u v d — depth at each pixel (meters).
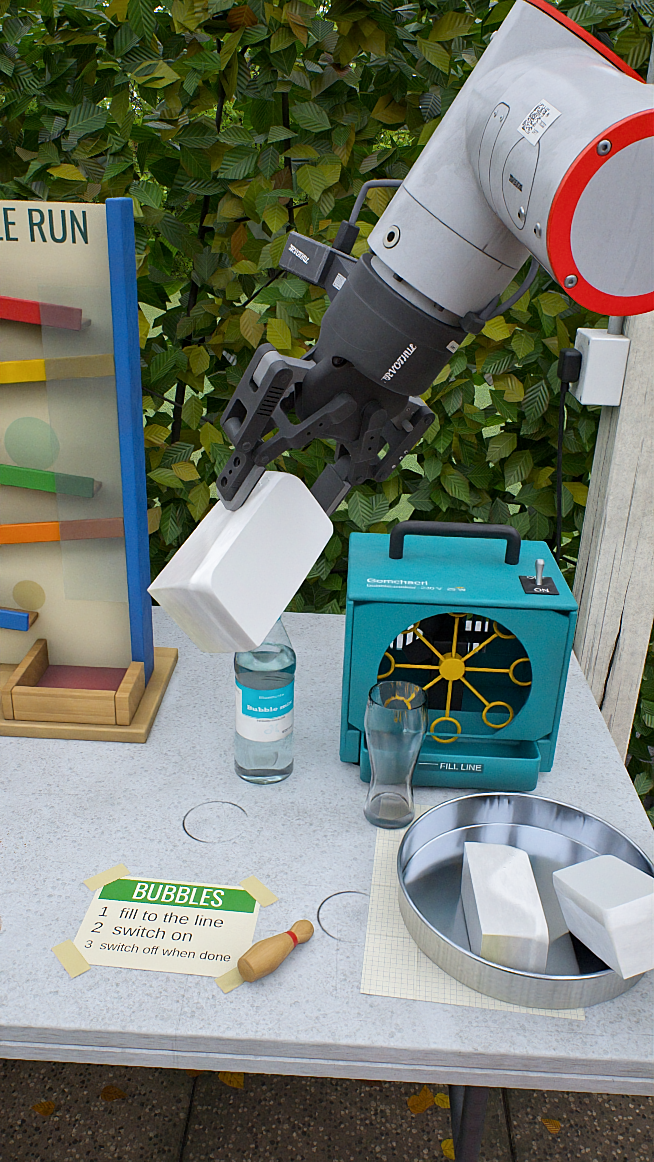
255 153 1.297
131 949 0.767
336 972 0.753
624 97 0.350
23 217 0.948
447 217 0.461
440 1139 1.397
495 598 0.931
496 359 1.321
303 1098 1.451
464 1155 0.963
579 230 0.356
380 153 1.341
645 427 1.166
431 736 1.053
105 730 1.038
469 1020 0.714
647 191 0.350
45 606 1.130
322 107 1.284
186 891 0.831
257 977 0.727
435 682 0.997
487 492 1.618
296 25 1.160
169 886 0.836
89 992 0.726
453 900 0.831
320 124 1.284
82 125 1.191
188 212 1.800
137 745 1.042
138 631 1.088
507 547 1.012
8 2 1.148
